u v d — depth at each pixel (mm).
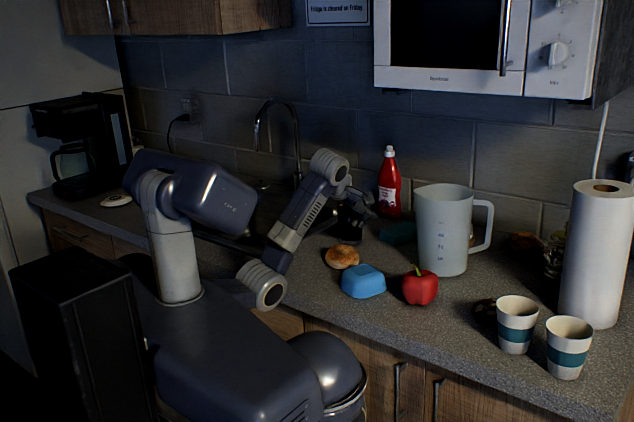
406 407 1257
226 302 757
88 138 2172
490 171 1566
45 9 2211
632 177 1238
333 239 1605
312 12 1777
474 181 1607
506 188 1551
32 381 2553
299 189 1203
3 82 2146
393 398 1275
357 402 683
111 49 2459
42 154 2318
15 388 2512
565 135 1405
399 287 1324
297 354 641
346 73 1775
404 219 1715
